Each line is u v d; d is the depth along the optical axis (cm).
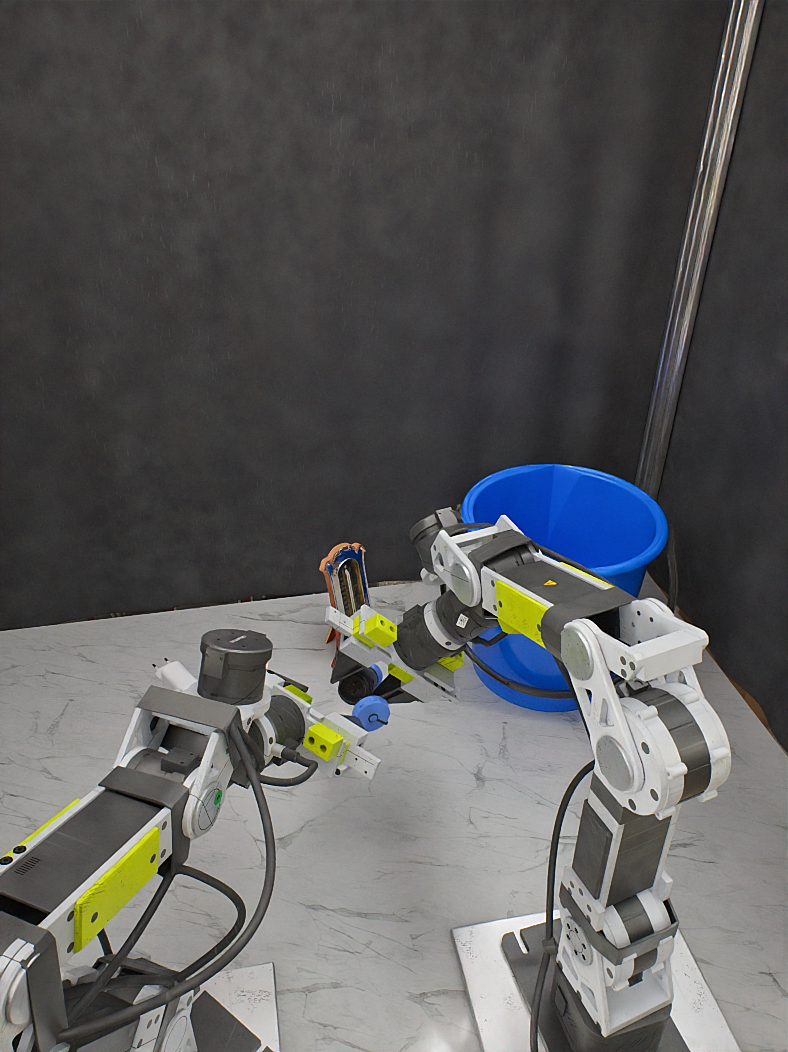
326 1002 86.6
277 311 115.3
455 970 89.3
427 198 111.0
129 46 95.8
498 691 121.9
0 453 118.5
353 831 103.4
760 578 115.8
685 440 130.7
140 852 58.2
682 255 120.4
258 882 97.7
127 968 68.3
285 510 132.8
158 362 116.5
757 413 112.9
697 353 125.0
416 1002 86.6
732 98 108.6
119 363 115.1
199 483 127.4
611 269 121.0
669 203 117.9
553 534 129.7
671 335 125.5
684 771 59.4
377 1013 85.7
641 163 113.5
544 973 79.4
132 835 59.4
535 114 108.1
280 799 107.4
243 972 87.9
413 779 110.0
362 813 105.6
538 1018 83.2
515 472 123.5
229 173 105.3
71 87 96.9
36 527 126.0
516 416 131.5
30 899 52.9
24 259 106.1
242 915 68.1
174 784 63.9
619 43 105.7
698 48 107.6
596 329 125.9
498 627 115.2
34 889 53.7
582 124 109.8
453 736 116.1
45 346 112.4
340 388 123.6
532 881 97.9
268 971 87.9
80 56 95.6
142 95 98.6
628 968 72.6
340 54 100.4
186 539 133.1
